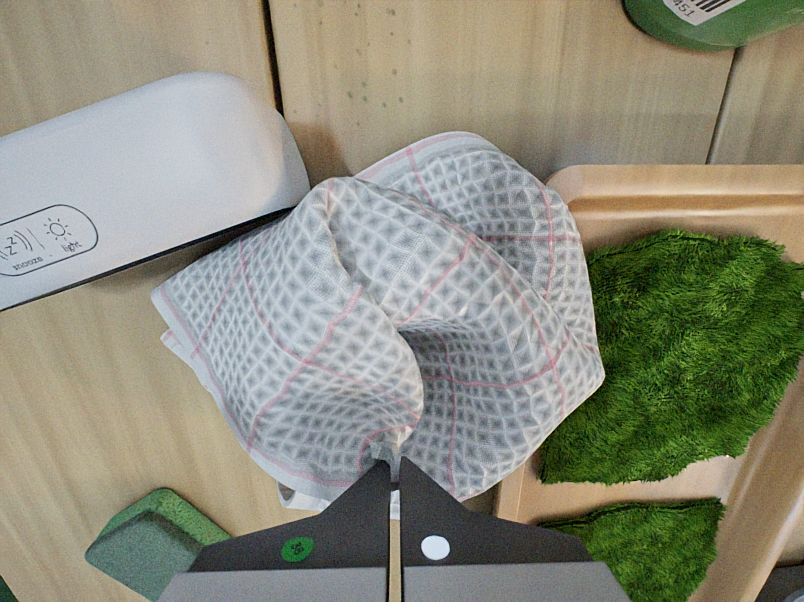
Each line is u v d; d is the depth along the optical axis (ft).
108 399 0.626
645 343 0.646
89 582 0.775
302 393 0.405
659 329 0.647
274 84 0.504
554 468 0.745
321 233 0.322
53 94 0.463
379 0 0.469
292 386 0.394
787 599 1.000
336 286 0.324
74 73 0.458
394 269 0.357
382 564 0.210
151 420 0.651
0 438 0.628
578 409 0.701
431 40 0.492
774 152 0.611
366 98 0.508
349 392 0.429
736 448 0.793
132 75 0.466
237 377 0.426
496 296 0.367
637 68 0.537
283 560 0.213
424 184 0.524
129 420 0.646
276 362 0.382
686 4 0.439
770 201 0.594
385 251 0.357
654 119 0.567
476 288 0.363
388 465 0.372
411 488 0.312
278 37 0.470
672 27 0.482
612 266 0.590
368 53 0.489
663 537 0.872
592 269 0.591
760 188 0.510
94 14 0.439
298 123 0.509
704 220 0.613
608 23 0.511
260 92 0.490
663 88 0.552
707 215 0.610
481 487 0.461
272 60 0.502
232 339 0.436
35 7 0.431
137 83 0.469
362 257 0.364
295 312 0.347
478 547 0.223
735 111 0.578
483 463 0.443
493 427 0.433
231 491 0.733
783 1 0.396
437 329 0.468
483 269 0.366
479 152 0.478
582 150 0.571
